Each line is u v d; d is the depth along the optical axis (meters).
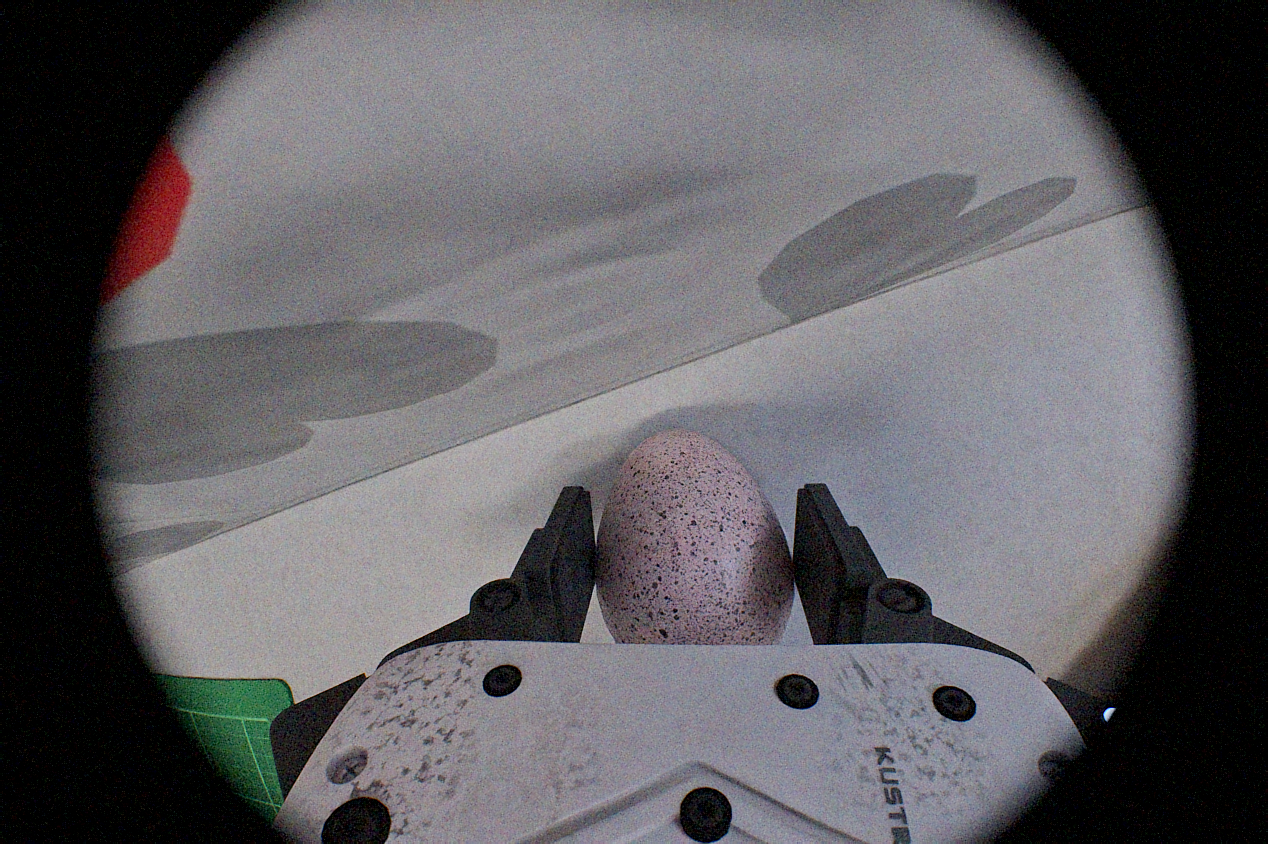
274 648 0.203
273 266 0.052
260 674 0.204
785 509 0.171
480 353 0.104
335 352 0.080
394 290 0.068
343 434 0.128
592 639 0.179
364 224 0.052
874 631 0.083
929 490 0.163
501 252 0.068
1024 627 0.153
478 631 0.090
